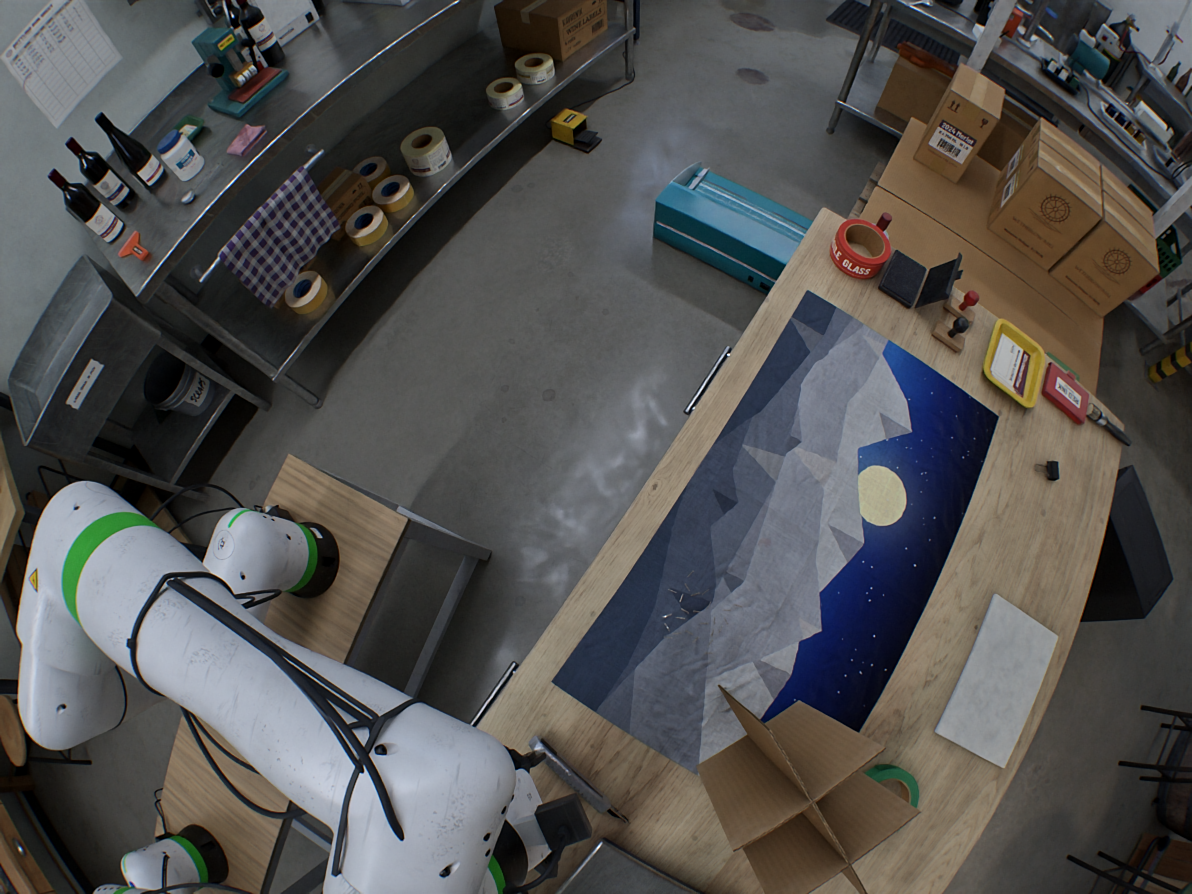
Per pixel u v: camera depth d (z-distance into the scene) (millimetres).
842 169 1965
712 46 2265
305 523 924
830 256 830
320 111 1021
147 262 889
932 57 1562
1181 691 1203
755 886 559
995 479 704
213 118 1042
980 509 692
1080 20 1481
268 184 1628
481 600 1529
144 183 944
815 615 666
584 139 1978
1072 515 677
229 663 268
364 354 1793
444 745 258
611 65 2228
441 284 1861
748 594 680
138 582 281
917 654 640
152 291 898
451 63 1877
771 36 2300
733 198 1794
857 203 1777
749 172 1964
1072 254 1148
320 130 1677
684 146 2021
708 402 761
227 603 315
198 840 707
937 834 555
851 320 791
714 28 2327
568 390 1709
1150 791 1090
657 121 2076
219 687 257
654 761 623
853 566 681
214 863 696
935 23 1235
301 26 1126
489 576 1549
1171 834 953
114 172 881
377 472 1660
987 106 1093
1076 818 1143
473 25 1927
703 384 876
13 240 791
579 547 1563
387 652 1491
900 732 609
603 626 678
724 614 673
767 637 662
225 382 1492
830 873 360
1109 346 1679
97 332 950
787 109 2090
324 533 907
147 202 962
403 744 250
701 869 573
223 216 1533
